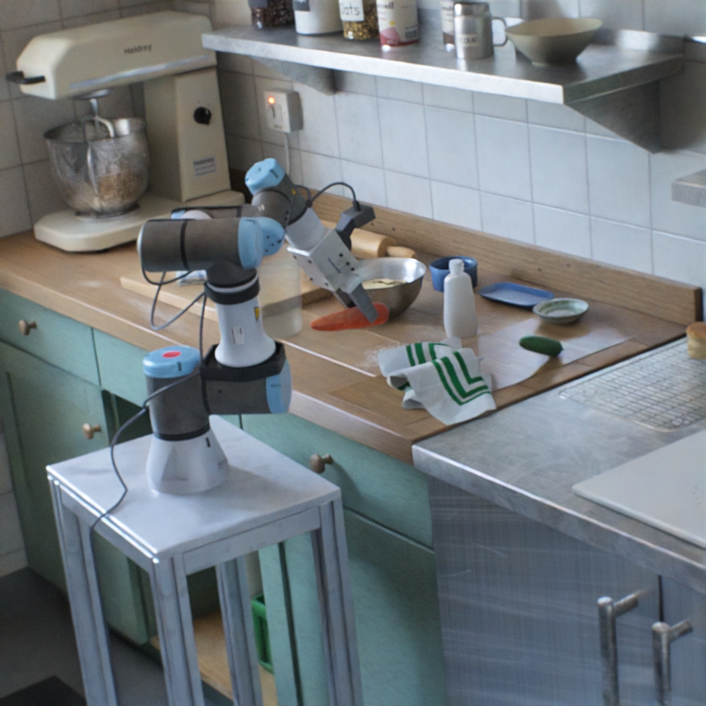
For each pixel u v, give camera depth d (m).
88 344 3.448
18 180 3.848
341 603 2.662
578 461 2.421
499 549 2.464
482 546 2.496
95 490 2.673
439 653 2.718
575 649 2.385
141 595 3.639
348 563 2.883
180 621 2.508
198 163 3.789
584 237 3.075
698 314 2.883
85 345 3.461
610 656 2.235
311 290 3.202
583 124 2.995
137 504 2.609
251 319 2.530
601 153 2.979
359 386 2.772
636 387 2.663
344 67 3.051
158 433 2.631
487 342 2.912
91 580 2.831
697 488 2.276
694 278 2.883
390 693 2.891
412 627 2.776
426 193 3.413
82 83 3.564
